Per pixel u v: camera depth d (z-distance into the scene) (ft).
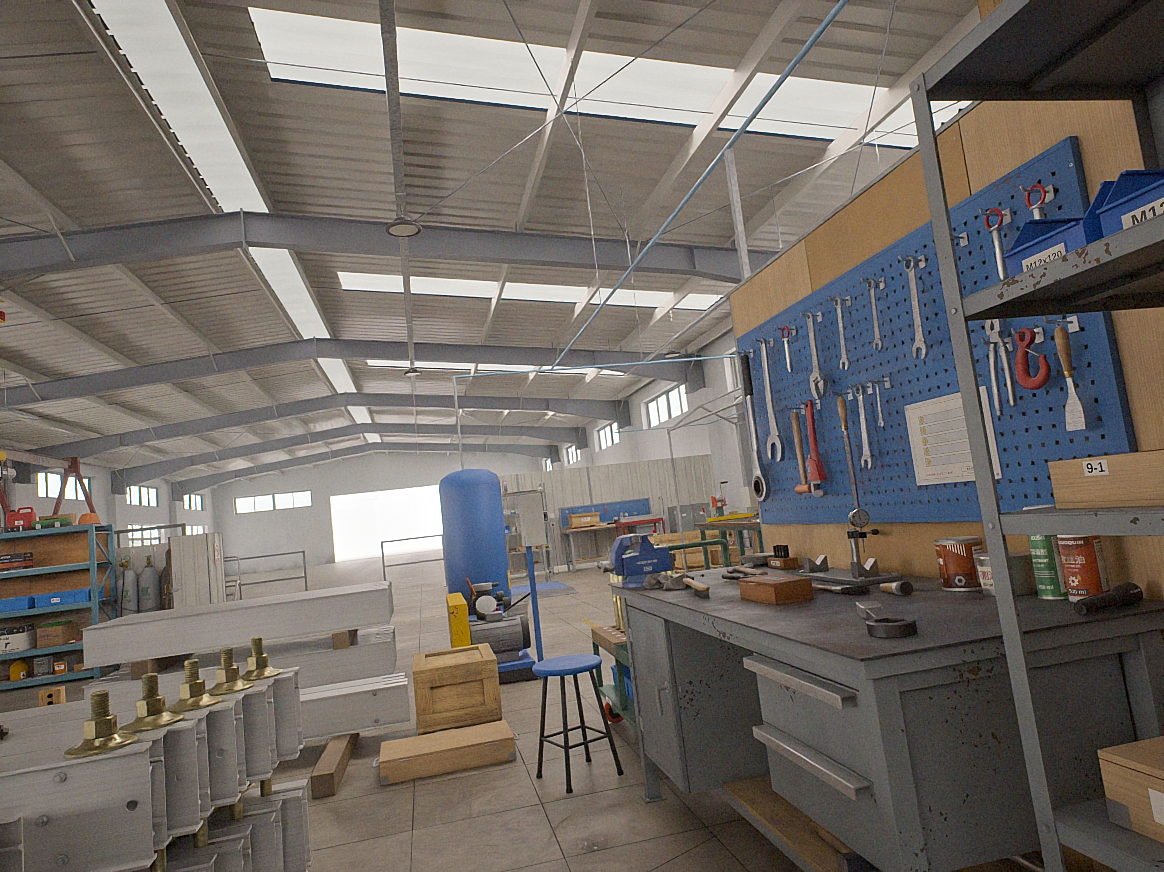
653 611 8.500
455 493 21.162
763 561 9.834
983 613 5.074
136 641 16.112
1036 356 5.580
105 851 5.414
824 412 8.490
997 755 4.617
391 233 20.753
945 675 4.445
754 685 8.286
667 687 8.203
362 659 16.986
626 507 49.361
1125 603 4.787
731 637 6.345
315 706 13.056
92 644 15.939
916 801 4.292
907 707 4.537
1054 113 5.335
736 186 10.637
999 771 4.606
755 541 37.705
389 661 17.098
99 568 27.399
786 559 9.131
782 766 5.620
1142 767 3.551
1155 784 3.497
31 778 5.379
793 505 9.394
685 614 7.091
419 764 11.314
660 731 8.669
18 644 25.143
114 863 5.416
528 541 17.240
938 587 6.407
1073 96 4.552
